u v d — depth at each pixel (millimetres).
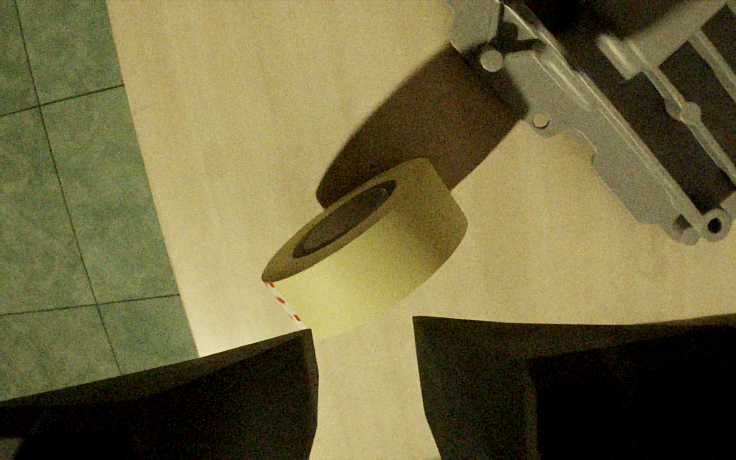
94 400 70
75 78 1236
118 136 1265
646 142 191
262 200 231
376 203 191
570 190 220
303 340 129
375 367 247
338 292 178
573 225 224
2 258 1375
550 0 188
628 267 226
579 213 222
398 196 183
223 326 247
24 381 1473
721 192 193
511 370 72
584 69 182
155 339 1397
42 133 1277
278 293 189
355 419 255
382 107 217
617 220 222
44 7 1197
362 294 177
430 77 213
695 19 166
